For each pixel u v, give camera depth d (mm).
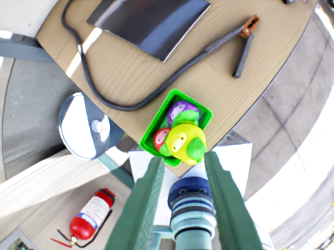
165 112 237
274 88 975
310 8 124
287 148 1068
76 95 638
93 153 706
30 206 446
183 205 352
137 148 487
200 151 157
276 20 178
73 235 464
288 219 1262
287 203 1202
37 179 608
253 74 223
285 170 1119
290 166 1099
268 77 219
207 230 275
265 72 217
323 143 954
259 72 220
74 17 238
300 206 1186
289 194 1171
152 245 286
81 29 245
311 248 1477
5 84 268
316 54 749
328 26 516
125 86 264
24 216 370
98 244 585
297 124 997
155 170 103
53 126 796
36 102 513
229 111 248
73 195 751
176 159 234
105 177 1113
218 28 212
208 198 376
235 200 58
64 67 273
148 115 271
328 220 1151
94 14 224
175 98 227
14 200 377
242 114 245
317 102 886
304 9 136
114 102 275
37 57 308
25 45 228
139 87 261
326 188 1045
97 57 257
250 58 217
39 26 246
